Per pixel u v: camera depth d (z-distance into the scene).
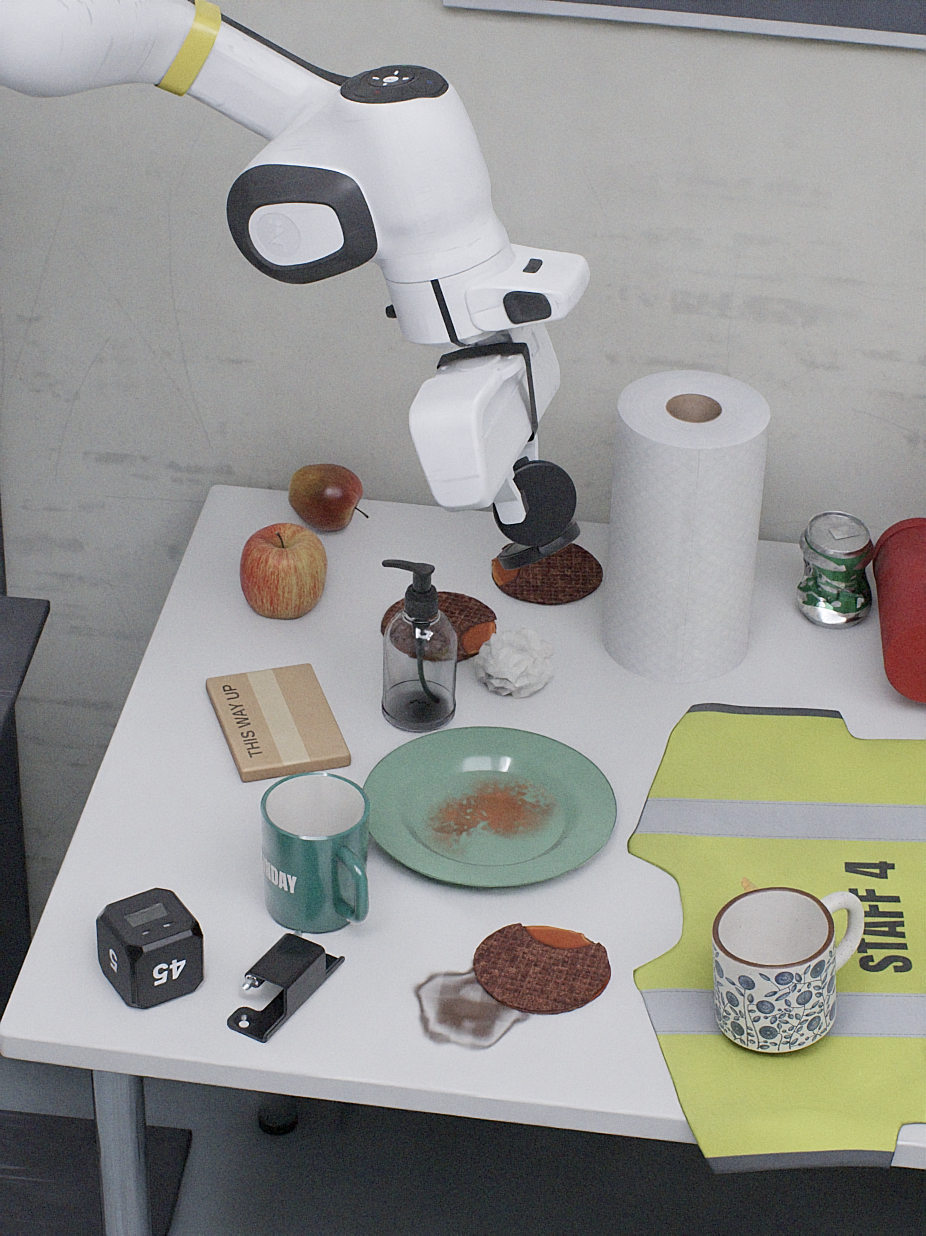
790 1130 2.103
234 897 2.302
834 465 2.688
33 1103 3.142
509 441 2.073
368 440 2.747
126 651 2.921
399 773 2.407
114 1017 2.187
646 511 2.462
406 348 2.687
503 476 2.056
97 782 2.413
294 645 2.575
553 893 2.315
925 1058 2.168
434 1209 3.033
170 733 2.469
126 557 2.859
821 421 2.665
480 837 2.361
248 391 2.736
